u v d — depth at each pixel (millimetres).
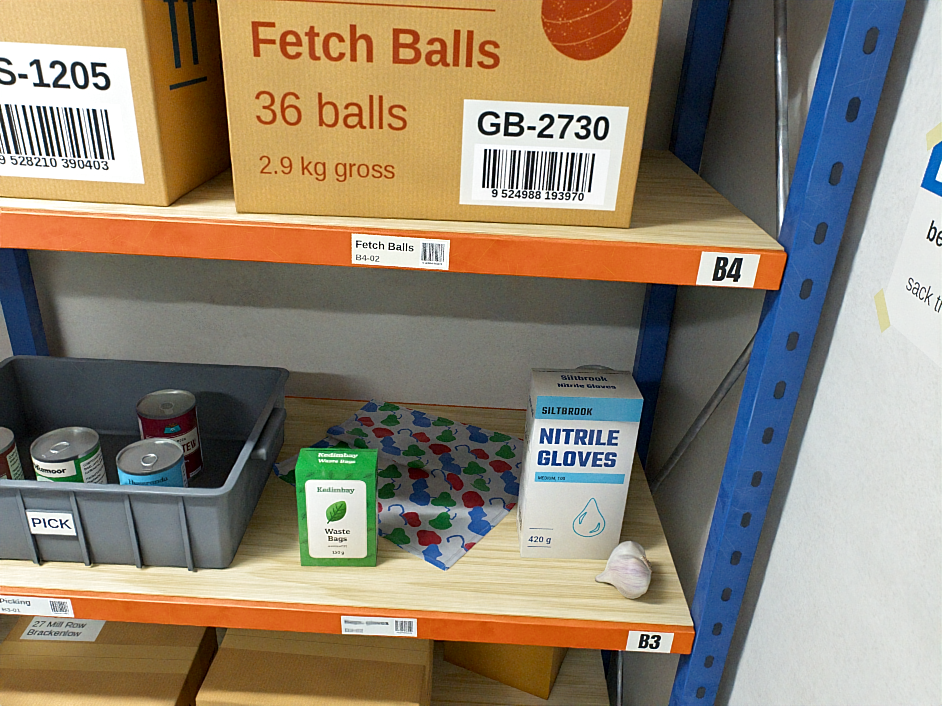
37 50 619
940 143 535
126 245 656
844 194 616
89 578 861
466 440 1166
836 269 682
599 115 636
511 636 843
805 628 703
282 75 617
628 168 656
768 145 860
